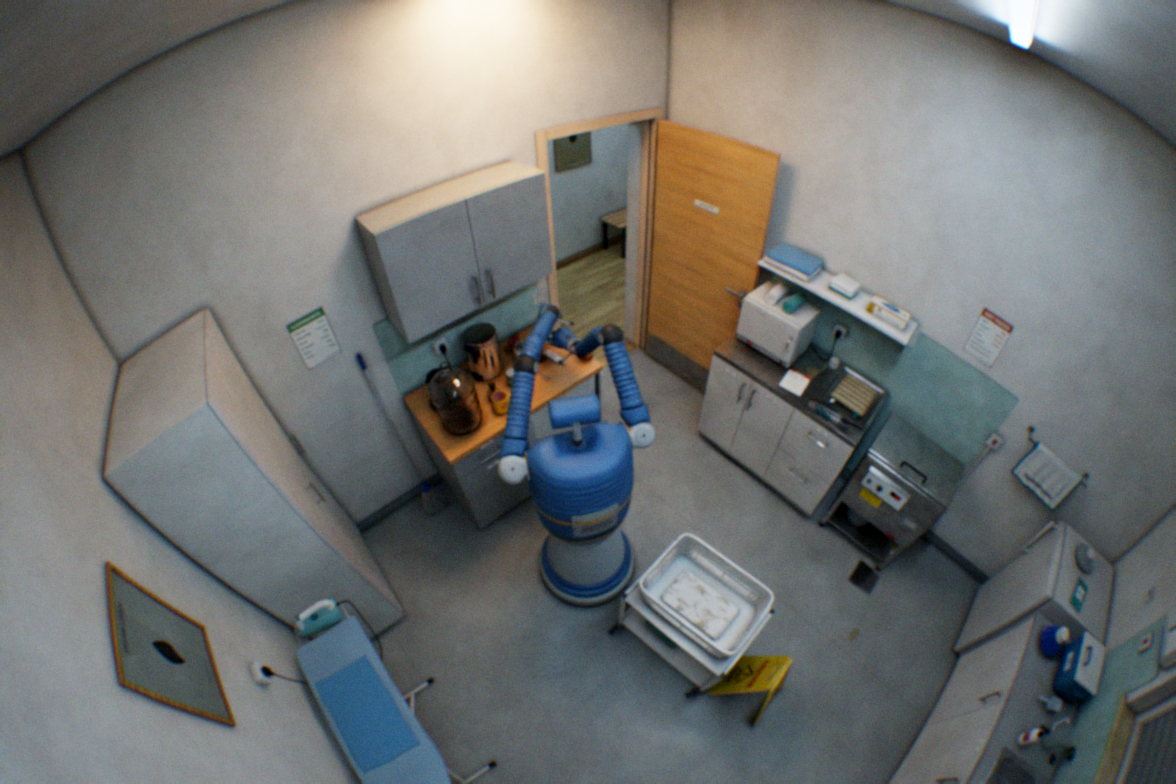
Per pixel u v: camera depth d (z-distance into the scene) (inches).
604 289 196.87
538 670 90.42
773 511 117.72
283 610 68.86
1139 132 24.03
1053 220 49.06
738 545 111.30
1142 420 41.44
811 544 109.30
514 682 88.23
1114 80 18.32
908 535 87.50
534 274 95.92
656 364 161.76
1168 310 30.88
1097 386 50.94
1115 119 27.70
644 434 76.95
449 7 61.09
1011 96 44.54
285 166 59.60
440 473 122.11
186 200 49.64
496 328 113.53
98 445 36.47
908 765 56.69
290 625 71.99
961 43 46.57
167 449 41.36
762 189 96.04
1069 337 54.43
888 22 55.41
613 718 81.89
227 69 43.06
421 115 71.32
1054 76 34.67
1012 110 45.92
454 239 78.05
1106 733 20.29
